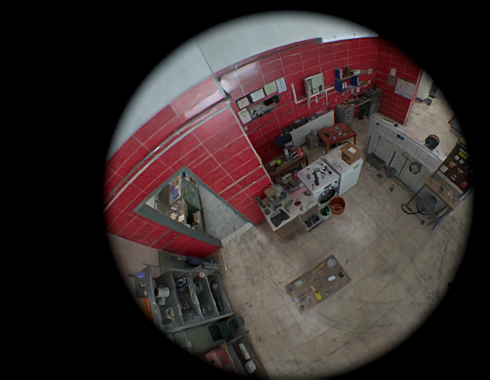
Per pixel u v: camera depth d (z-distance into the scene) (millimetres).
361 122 4369
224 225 3545
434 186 1945
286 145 3919
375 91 3747
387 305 1931
